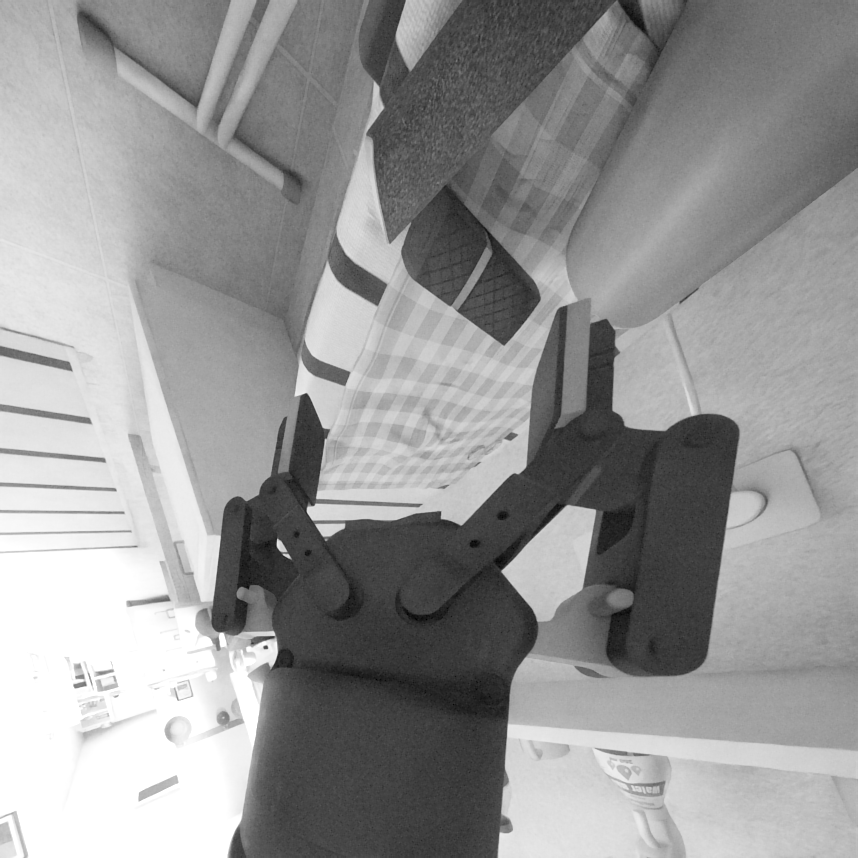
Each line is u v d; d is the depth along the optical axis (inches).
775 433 10.40
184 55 17.69
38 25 15.80
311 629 3.41
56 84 17.35
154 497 39.88
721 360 10.93
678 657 2.02
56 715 109.23
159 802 127.65
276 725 2.39
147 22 16.54
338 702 2.05
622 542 2.52
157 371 23.66
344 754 1.98
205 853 92.60
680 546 2.14
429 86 3.86
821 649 10.71
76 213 21.83
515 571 19.10
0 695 86.57
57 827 90.22
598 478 2.65
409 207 4.75
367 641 3.10
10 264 23.13
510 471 17.85
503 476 18.25
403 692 2.05
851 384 9.15
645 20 4.29
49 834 85.86
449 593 2.50
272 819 2.21
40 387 31.47
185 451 23.48
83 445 39.28
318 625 3.38
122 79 17.80
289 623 3.56
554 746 16.24
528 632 2.52
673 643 2.04
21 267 23.45
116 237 23.49
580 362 2.64
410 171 4.40
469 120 4.07
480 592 2.70
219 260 26.58
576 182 5.79
